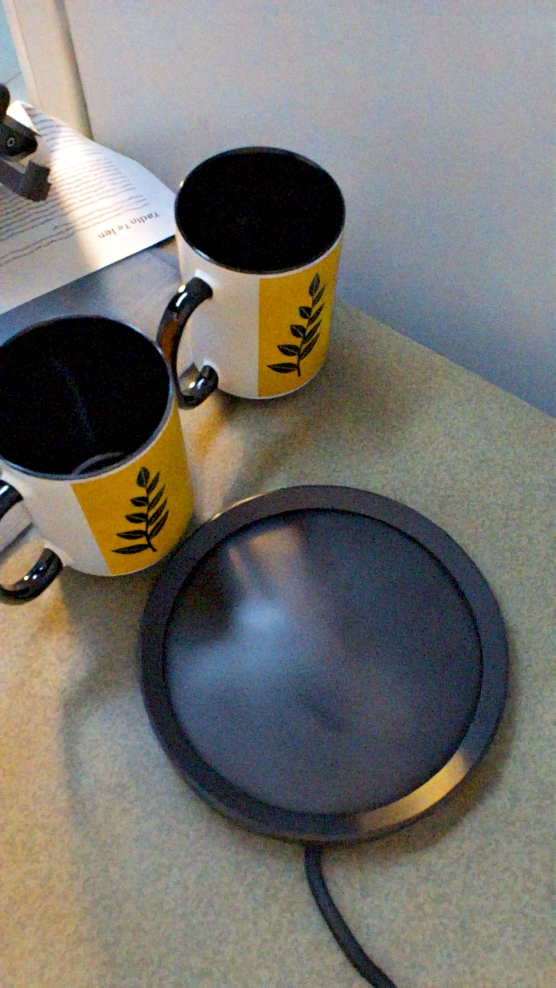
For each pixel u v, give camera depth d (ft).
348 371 1.704
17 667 1.394
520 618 1.442
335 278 1.449
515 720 1.355
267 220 1.563
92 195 1.940
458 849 1.259
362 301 2.055
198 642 1.362
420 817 1.215
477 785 1.305
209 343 1.520
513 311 1.770
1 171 1.301
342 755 1.275
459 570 1.419
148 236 1.872
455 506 1.550
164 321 1.340
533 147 1.466
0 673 1.389
